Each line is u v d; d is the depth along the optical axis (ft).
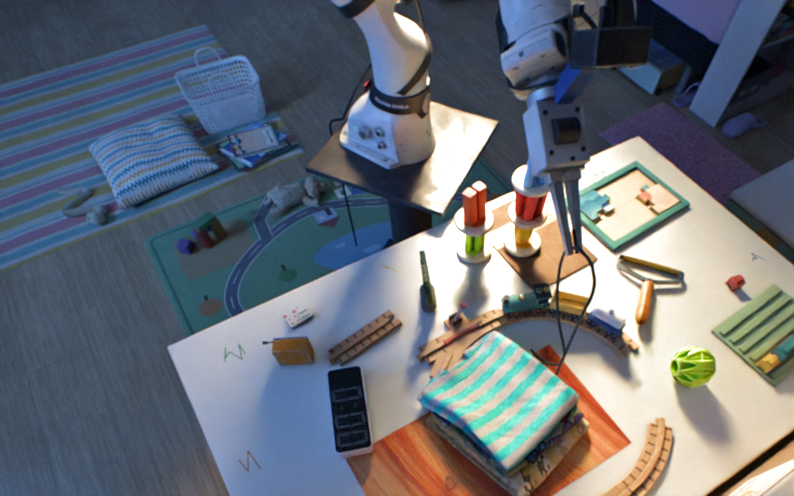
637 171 3.603
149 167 5.761
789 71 7.141
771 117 7.026
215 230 5.557
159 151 5.897
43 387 4.772
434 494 2.470
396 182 3.339
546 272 3.143
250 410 2.659
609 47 1.497
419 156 3.411
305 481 2.486
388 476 2.506
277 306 2.980
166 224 5.789
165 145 5.960
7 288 5.305
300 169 6.281
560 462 2.564
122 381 4.823
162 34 7.601
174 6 7.977
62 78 6.999
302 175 6.231
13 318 5.130
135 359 4.941
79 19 7.734
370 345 2.857
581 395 2.749
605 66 1.526
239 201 5.992
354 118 3.316
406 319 2.960
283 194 5.748
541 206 2.907
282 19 7.881
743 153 6.645
